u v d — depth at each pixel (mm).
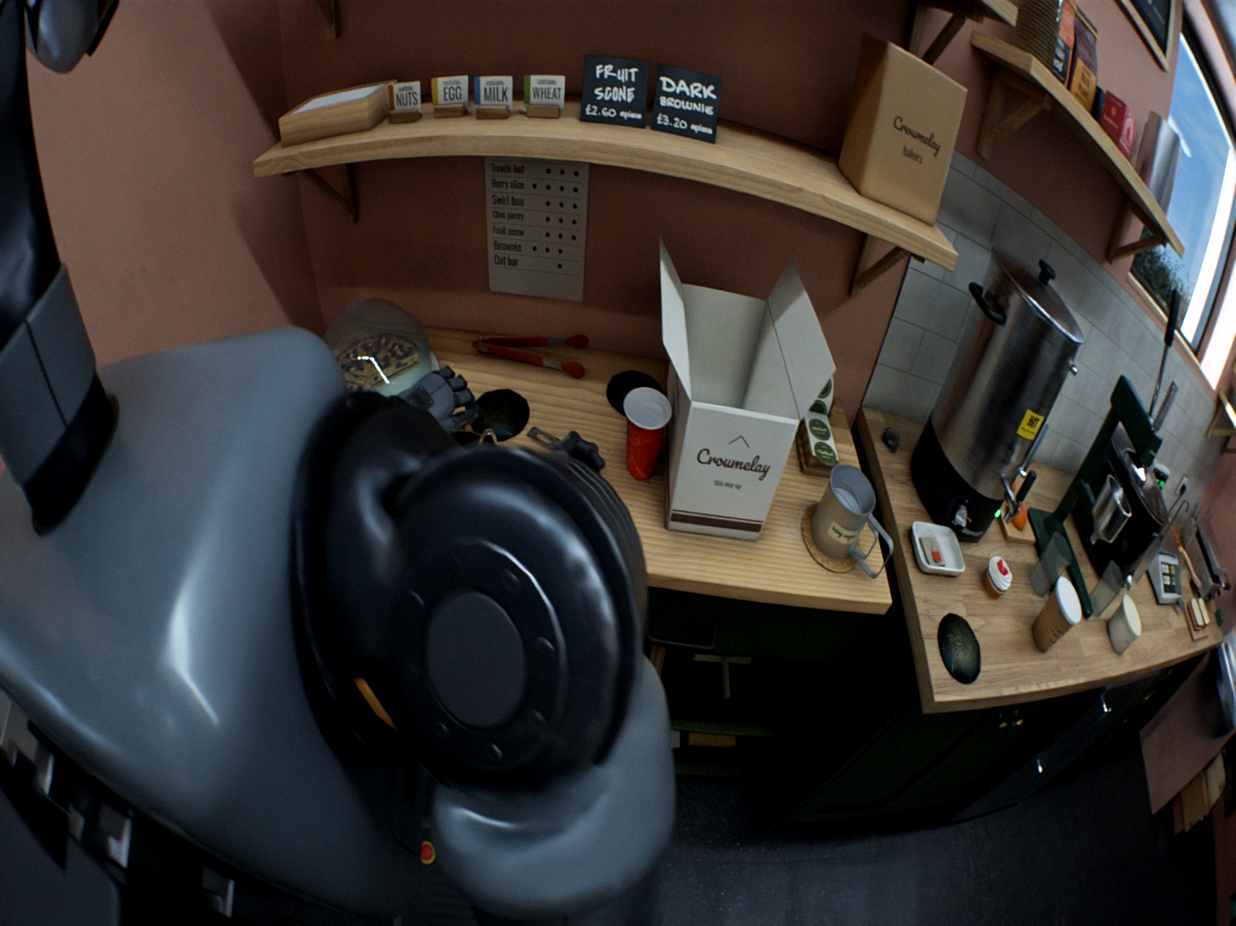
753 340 871
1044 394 579
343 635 137
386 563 142
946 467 787
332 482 148
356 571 138
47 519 87
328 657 137
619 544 146
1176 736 884
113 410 125
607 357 1038
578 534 139
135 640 80
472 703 134
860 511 762
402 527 144
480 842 138
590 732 136
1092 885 882
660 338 1030
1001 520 849
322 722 140
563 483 144
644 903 160
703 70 703
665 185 837
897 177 576
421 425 182
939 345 904
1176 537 849
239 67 572
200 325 642
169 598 91
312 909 1001
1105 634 671
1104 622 691
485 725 134
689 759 1355
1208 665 666
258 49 607
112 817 86
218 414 131
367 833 172
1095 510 643
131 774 71
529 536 136
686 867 1240
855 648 939
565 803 145
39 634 66
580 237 913
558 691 131
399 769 223
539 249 936
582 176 840
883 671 807
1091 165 536
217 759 86
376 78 739
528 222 904
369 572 139
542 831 141
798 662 1055
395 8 658
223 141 594
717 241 887
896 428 1005
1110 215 569
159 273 510
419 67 730
